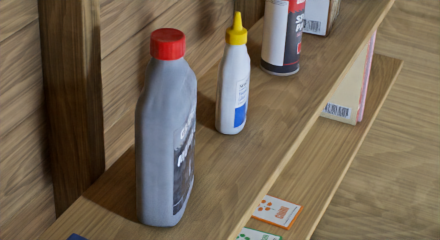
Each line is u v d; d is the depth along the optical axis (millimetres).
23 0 846
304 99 1182
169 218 900
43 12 875
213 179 999
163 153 850
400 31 2002
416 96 2072
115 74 1097
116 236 896
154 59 843
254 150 1060
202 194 972
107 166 1150
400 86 2079
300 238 1350
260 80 1226
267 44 1225
